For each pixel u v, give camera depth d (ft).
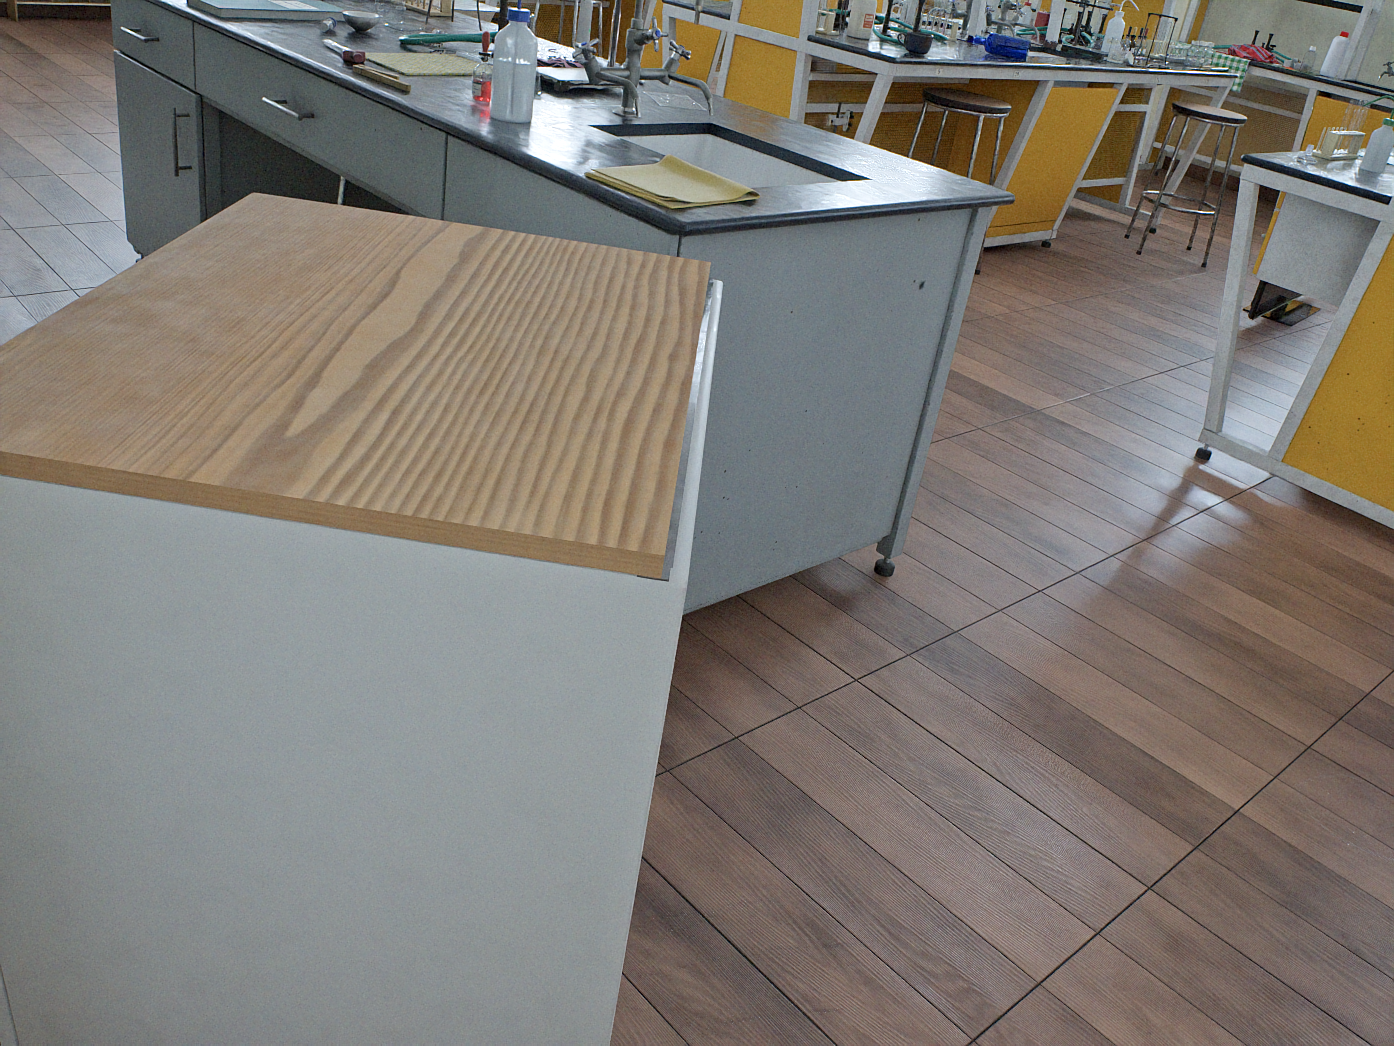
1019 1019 4.935
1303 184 9.552
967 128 15.527
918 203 6.290
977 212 6.850
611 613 2.930
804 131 7.657
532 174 6.033
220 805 3.325
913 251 6.663
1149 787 6.435
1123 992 5.135
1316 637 8.154
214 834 3.381
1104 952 5.329
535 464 3.163
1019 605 7.976
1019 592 8.134
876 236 6.379
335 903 3.481
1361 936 5.624
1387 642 8.233
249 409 3.210
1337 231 10.325
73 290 10.573
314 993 3.681
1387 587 8.996
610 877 3.355
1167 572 8.700
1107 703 7.094
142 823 3.381
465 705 3.096
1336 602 8.657
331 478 2.940
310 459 3.010
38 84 17.640
